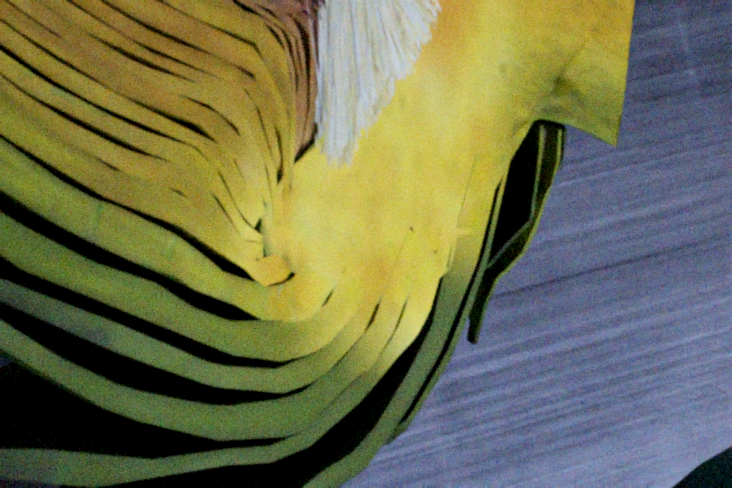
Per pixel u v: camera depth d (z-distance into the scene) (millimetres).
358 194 187
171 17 168
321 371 186
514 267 236
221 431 178
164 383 179
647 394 243
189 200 172
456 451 235
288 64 180
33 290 169
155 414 172
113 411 168
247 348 179
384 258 191
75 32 161
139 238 168
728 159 245
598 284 240
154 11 167
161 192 170
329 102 183
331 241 185
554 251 237
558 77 207
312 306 184
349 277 188
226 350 177
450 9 194
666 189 242
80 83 162
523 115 204
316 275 184
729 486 87
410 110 191
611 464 242
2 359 215
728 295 246
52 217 161
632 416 242
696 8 242
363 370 190
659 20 240
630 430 242
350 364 189
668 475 245
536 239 237
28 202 159
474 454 236
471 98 197
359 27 185
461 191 198
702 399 246
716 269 245
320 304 185
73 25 161
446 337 199
